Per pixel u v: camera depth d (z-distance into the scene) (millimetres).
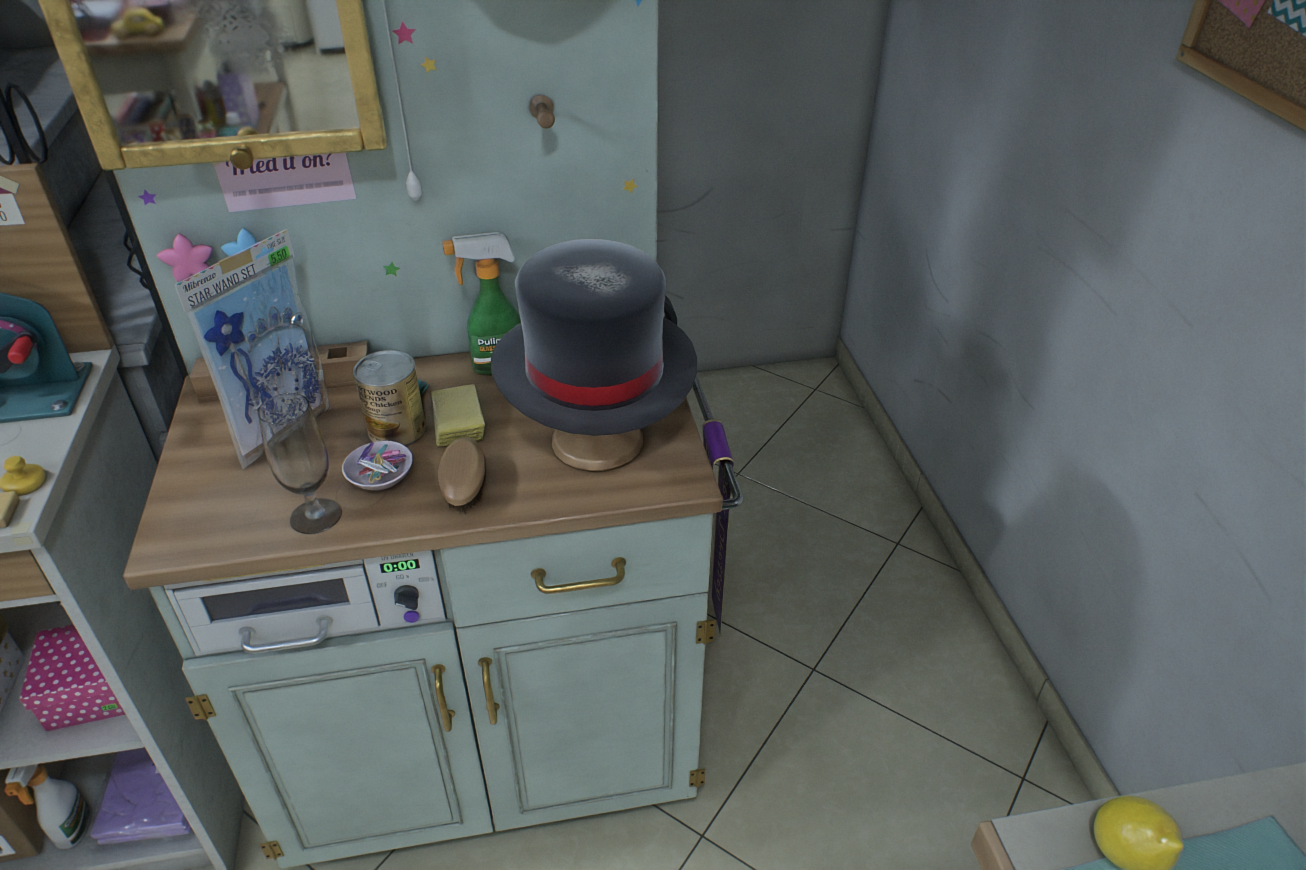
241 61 1116
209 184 1287
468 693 1558
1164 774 1624
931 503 2393
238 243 1307
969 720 1966
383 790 1546
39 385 1348
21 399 1323
